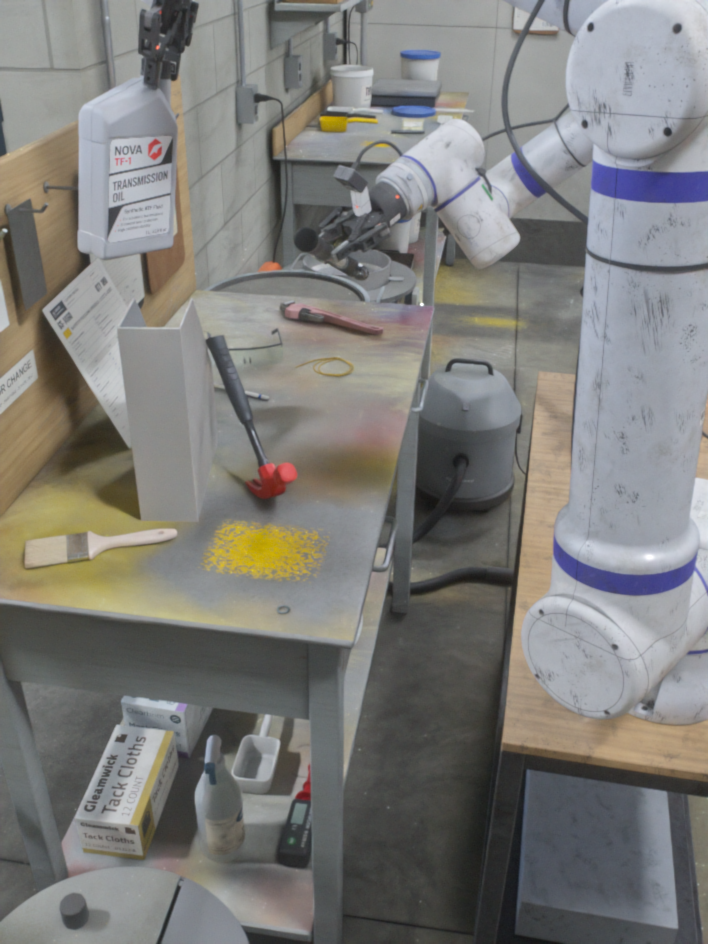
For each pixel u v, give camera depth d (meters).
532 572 1.520
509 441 2.970
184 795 1.864
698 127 0.770
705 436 1.903
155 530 1.406
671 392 0.900
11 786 1.530
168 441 1.377
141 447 1.382
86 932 1.263
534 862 1.681
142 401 1.342
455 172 1.654
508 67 0.995
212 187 2.885
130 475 1.565
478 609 2.675
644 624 1.015
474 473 2.959
